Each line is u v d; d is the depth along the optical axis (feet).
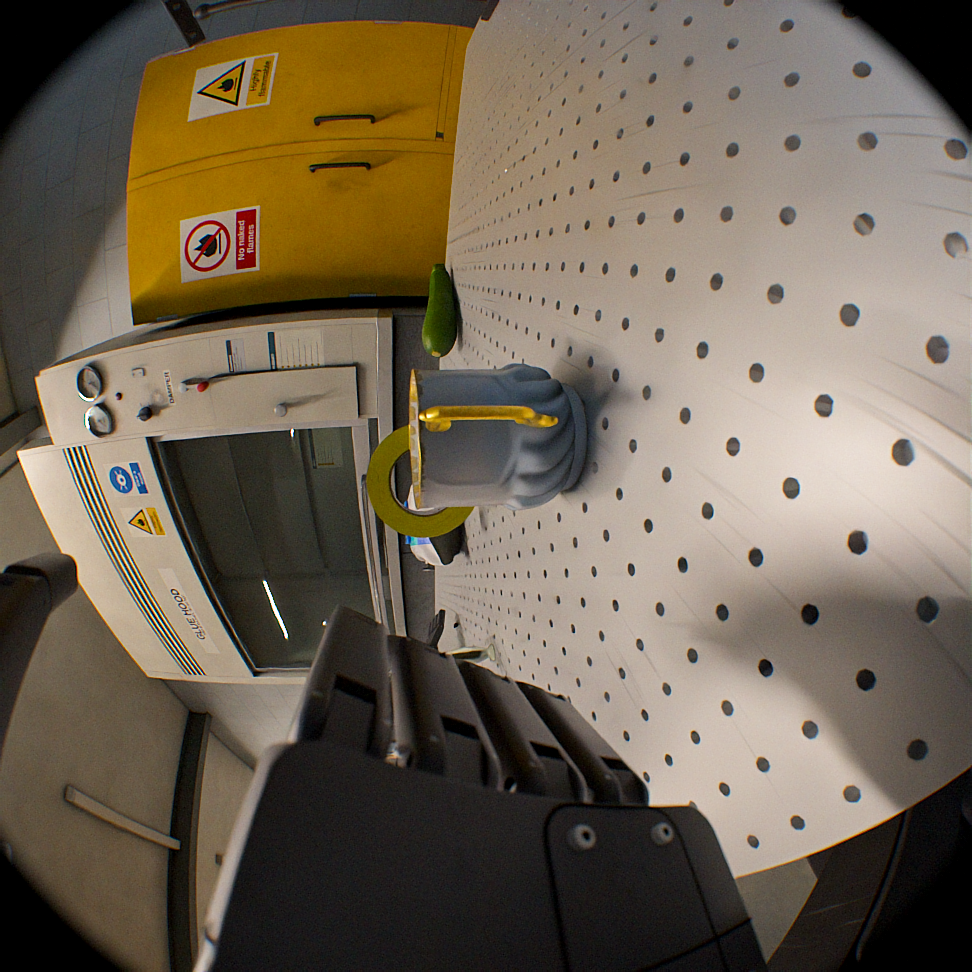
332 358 2.775
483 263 1.241
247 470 5.236
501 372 0.651
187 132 1.783
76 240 2.615
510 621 1.171
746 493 0.332
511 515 1.110
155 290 2.550
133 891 2.621
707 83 0.225
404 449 1.350
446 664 0.288
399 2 2.156
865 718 0.172
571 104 0.507
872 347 0.179
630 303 0.490
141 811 4.521
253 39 1.386
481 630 1.601
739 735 0.310
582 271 0.617
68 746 3.291
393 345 2.999
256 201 2.463
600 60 0.376
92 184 2.267
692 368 0.392
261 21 1.794
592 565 0.660
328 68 1.863
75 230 2.520
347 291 3.197
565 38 0.437
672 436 0.441
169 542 3.181
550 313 0.756
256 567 6.200
